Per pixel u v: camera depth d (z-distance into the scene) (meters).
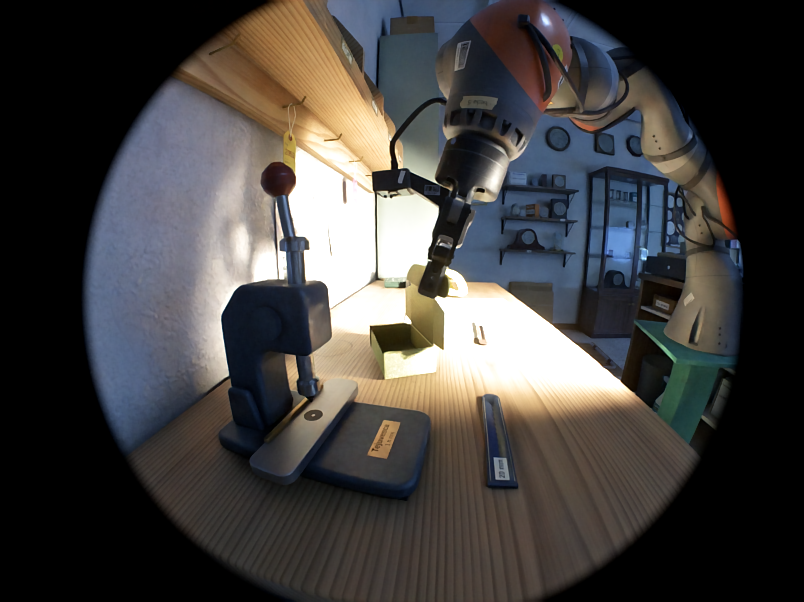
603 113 0.356
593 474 0.150
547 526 0.118
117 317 0.150
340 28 0.351
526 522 0.123
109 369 0.138
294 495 0.141
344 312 0.573
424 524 0.127
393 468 0.154
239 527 0.110
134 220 0.161
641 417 0.200
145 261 0.177
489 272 3.080
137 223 0.164
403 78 0.903
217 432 0.187
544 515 0.126
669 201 2.615
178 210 0.209
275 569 0.090
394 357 0.292
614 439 0.180
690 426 0.505
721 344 0.408
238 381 0.179
